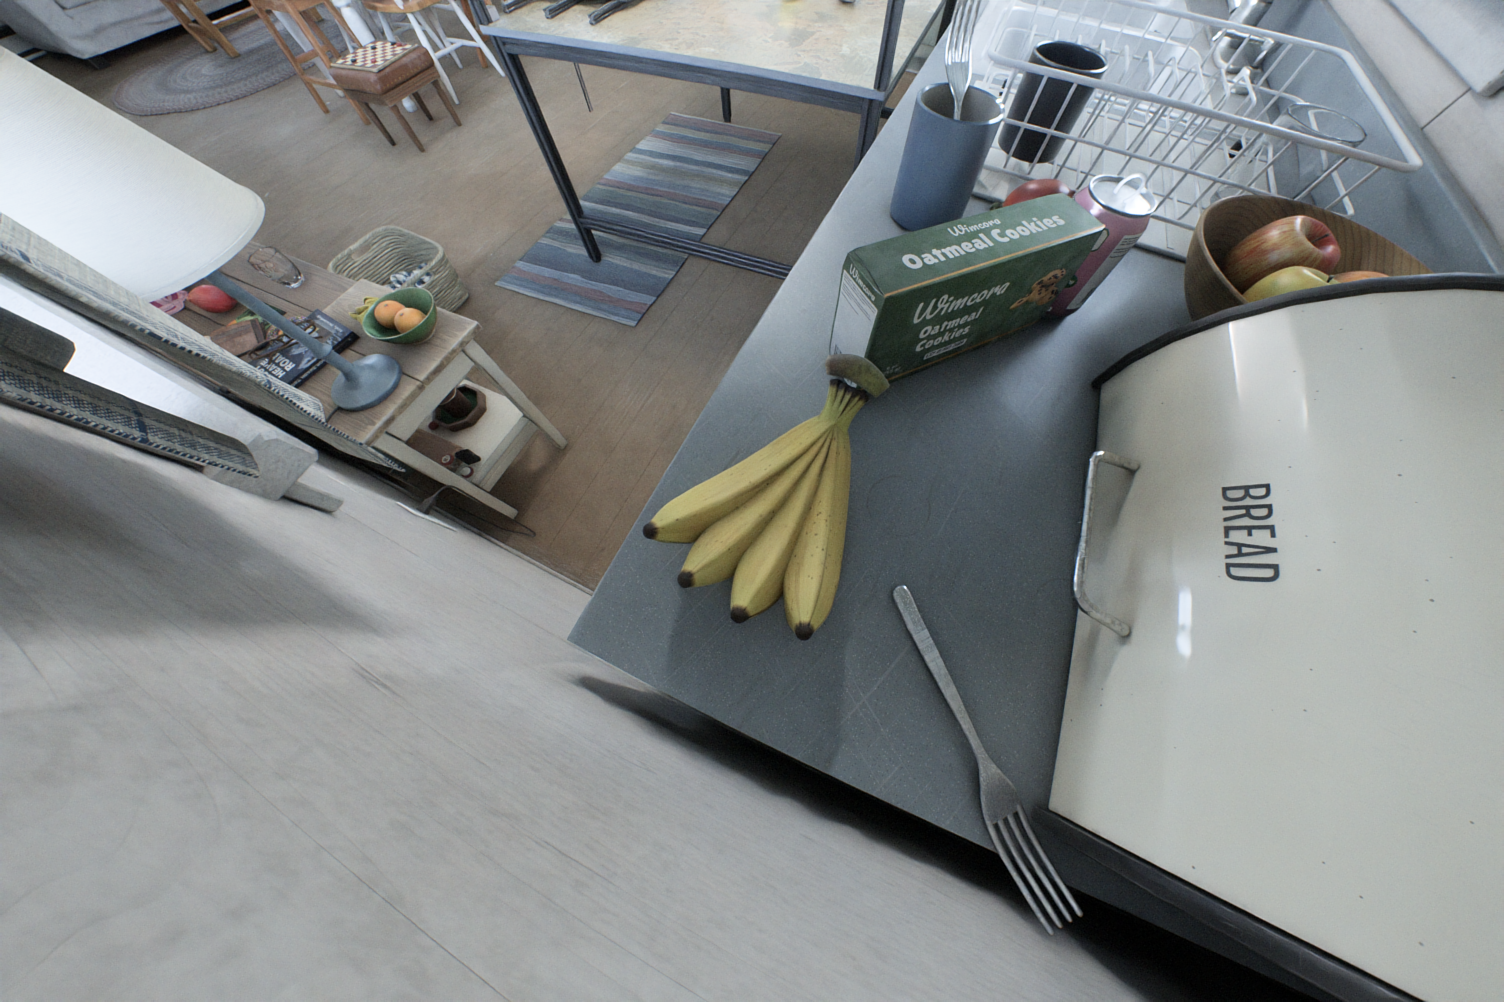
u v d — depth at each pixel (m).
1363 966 0.116
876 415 0.347
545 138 1.288
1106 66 0.391
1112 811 0.189
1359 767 0.138
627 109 2.357
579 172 2.059
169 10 2.625
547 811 0.120
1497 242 0.327
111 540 0.136
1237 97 0.642
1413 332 0.197
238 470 0.138
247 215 0.507
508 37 1.038
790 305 0.401
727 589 0.285
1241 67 0.678
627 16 1.042
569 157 2.123
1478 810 0.118
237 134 2.292
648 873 0.114
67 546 0.119
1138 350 0.317
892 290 0.258
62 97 0.377
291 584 0.182
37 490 0.140
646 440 1.373
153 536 0.155
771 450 0.292
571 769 0.152
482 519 1.169
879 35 0.997
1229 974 0.252
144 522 0.162
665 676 0.261
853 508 0.312
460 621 0.273
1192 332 0.283
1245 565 0.193
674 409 1.426
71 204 0.388
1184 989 0.197
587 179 2.030
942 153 0.373
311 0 1.930
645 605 0.280
